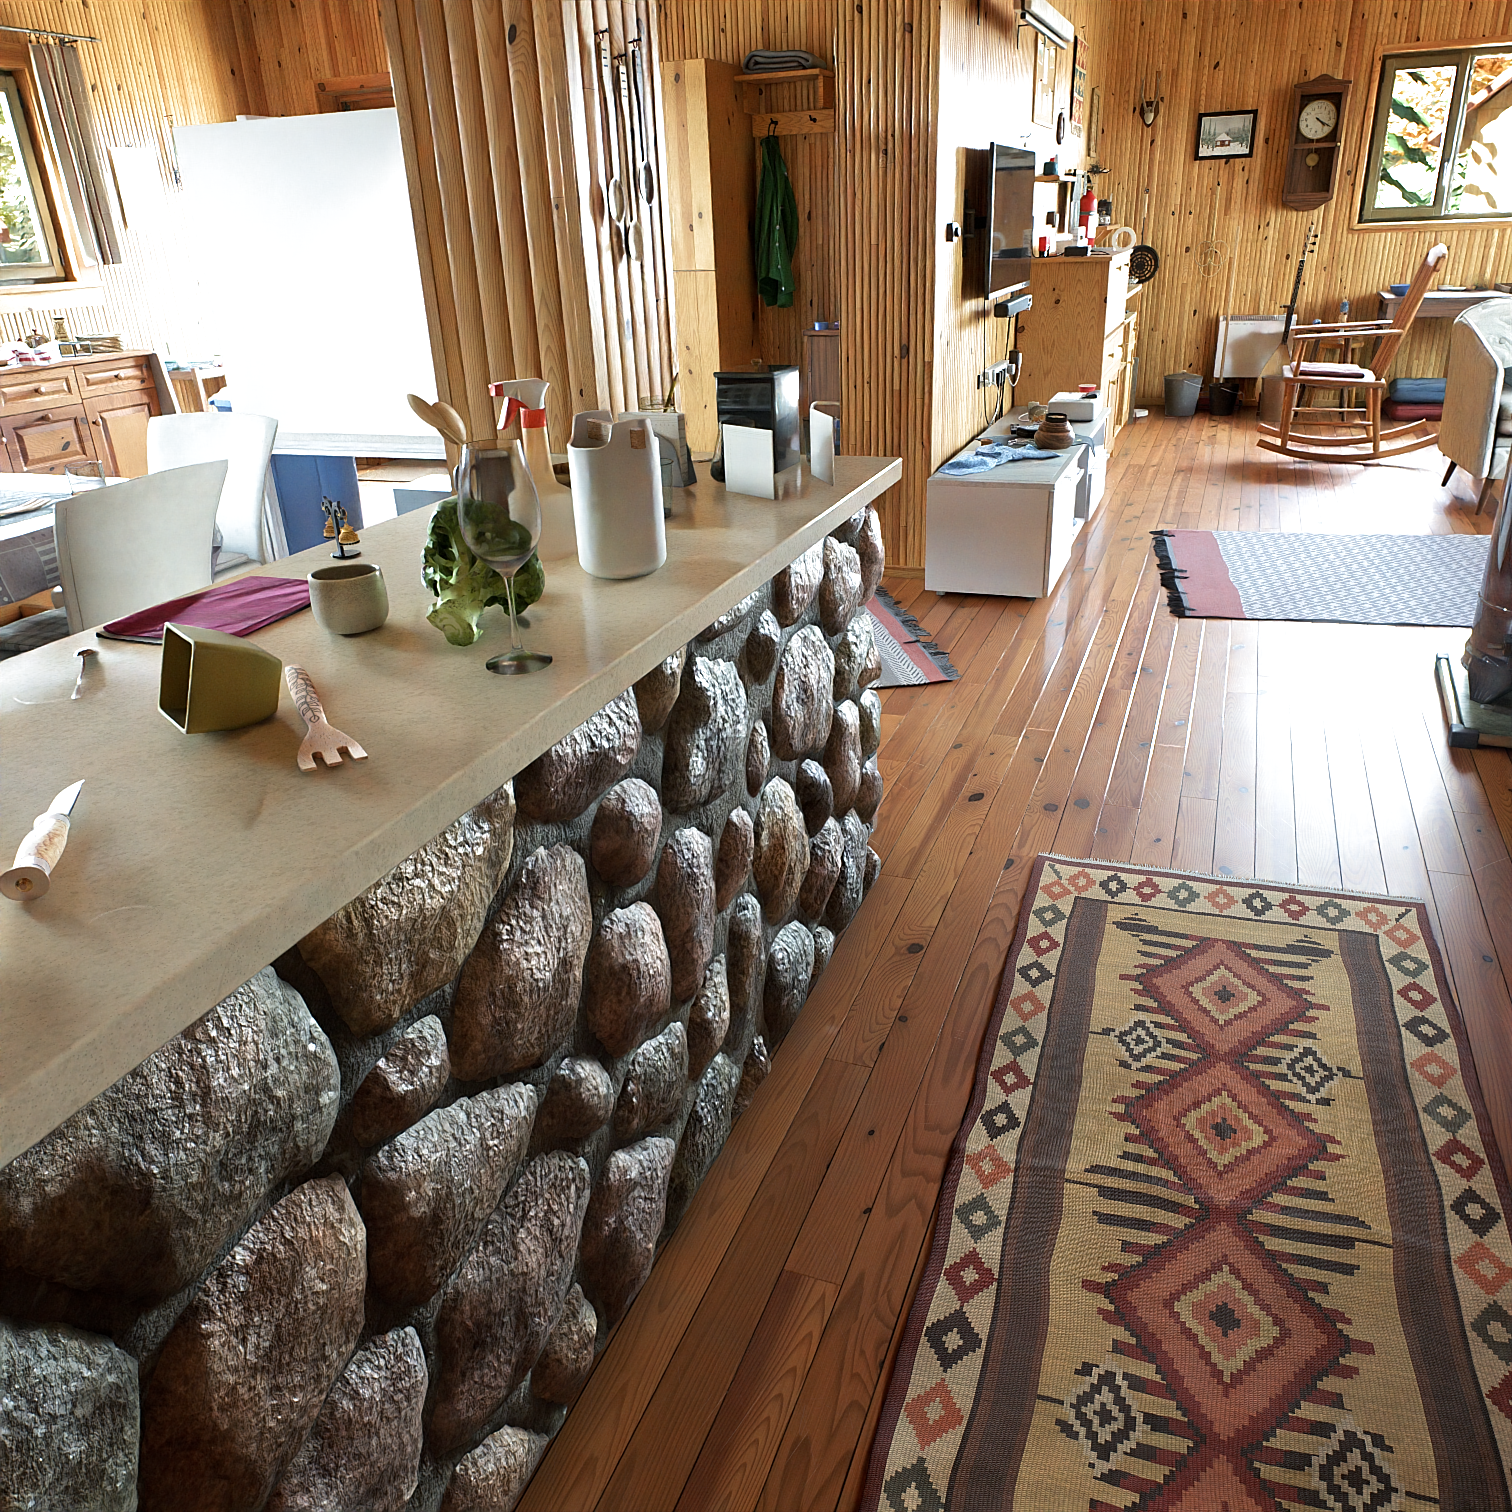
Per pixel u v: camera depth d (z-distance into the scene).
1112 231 8.217
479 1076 1.175
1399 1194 1.705
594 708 1.213
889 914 2.451
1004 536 4.276
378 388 3.725
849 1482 1.354
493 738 1.069
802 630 1.954
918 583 4.643
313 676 1.240
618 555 1.509
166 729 1.120
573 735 1.235
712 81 5.457
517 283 2.148
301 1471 0.970
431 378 3.644
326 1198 0.964
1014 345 5.895
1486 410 5.034
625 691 1.349
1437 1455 1.351
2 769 1.049
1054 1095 1.924
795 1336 1.534
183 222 6.499
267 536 4.142
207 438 3.495
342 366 3.740
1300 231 7.820
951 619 4.215
